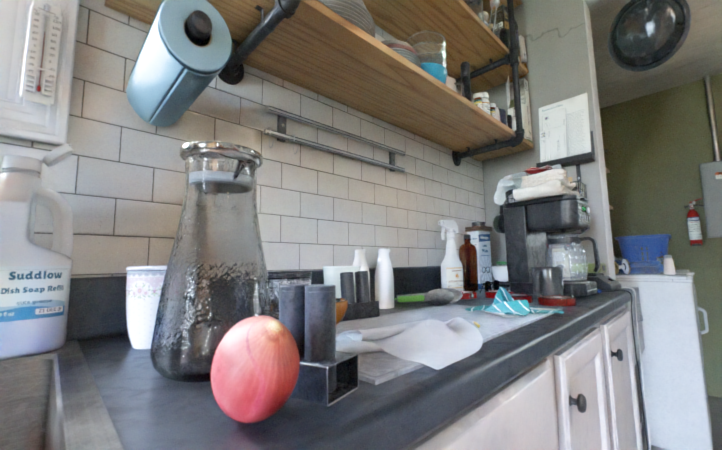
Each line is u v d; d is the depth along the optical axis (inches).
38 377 18.71
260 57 33.79
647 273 89.22
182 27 19.88
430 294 38.25
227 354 9.81
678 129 120.57
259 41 29.07
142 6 26.63
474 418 16.22
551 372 26.28
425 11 48.26
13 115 22.16
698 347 75.52
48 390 18.61
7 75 24.26
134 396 12.99
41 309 19.34
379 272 37.95
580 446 28.69
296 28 29.76
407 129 53.38
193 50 20.24
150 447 9.28
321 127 40.57
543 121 63.74
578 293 42.27
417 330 19.41
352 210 44.30
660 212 122.63
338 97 42.55
